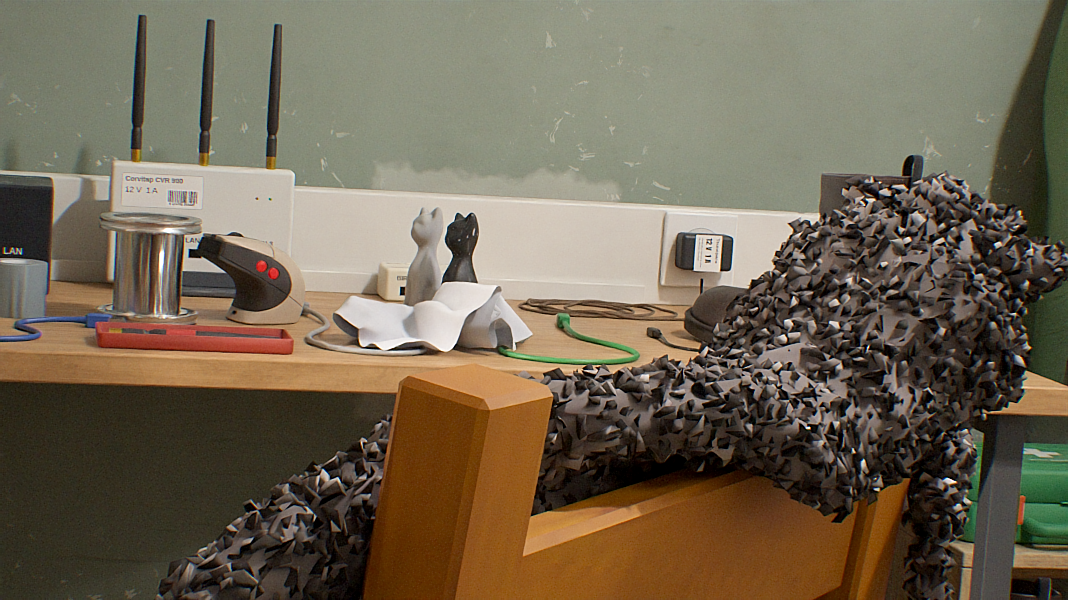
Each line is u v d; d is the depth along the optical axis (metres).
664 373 0.784
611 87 2.696
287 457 2.671
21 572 2.624
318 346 2.123
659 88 2.708
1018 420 2.225
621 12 2.687
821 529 0.924
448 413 0.642
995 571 2.240
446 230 2.574
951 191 0.945
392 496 0.653
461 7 2.648
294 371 2.042
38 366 1.995
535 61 2.673
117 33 2.571
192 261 2.447
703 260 2.599
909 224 0.926
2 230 2.336
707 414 0.784
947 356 0.899
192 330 2.063
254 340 2.057
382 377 2.059
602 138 2.701
